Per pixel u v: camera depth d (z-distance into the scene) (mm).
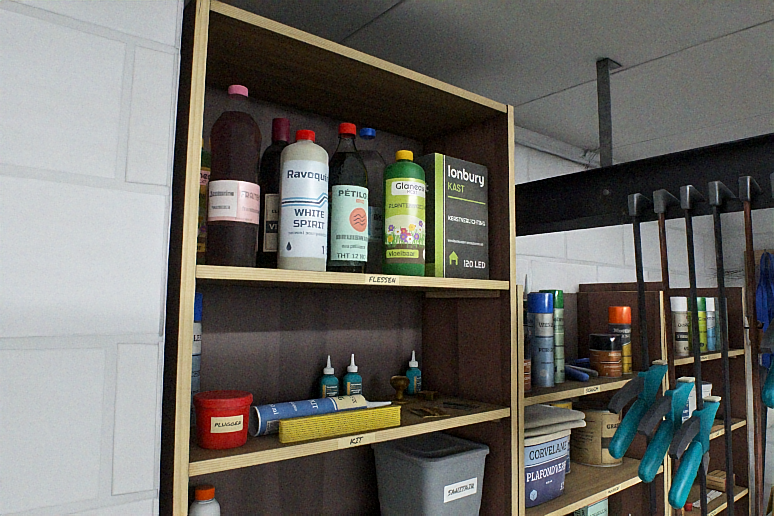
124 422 666
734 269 2640
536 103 1516
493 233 1212
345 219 975
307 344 1164
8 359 596
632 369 1658
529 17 1057
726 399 905
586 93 1437
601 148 1221
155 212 710
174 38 741
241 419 803
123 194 686
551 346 1337
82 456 635
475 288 1099
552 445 1284
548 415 1301
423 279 1009
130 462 667
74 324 640
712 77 1314
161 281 709
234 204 868
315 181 909
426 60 1256
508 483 1130
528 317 1363
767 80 1321
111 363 665
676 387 1005
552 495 1286
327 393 1136
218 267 764
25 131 622
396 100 1135
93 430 645
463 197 1154
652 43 1150
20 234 611
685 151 1028
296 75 1012
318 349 1180
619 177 1178
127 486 662
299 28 1111
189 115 749
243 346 1073
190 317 731
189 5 792
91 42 674
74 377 637
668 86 1377
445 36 1140
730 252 2660
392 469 1118
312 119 1213
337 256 969
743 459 2010
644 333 1040
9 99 613
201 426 789
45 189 631
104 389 657
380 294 1299
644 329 1041
